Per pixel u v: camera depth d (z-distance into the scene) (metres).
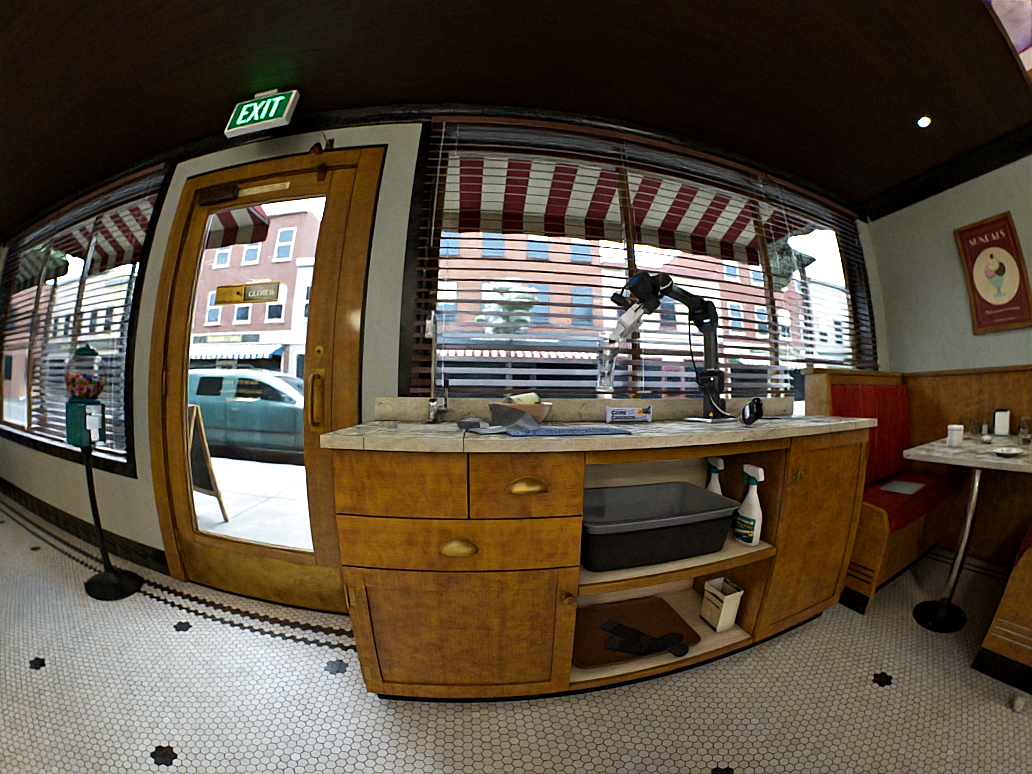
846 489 0.956
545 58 1.078
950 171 0.853
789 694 0.645
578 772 0.544
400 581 0.778
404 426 1.097
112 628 0.606
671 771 0.494
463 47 1.013
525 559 0.814
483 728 0.723
